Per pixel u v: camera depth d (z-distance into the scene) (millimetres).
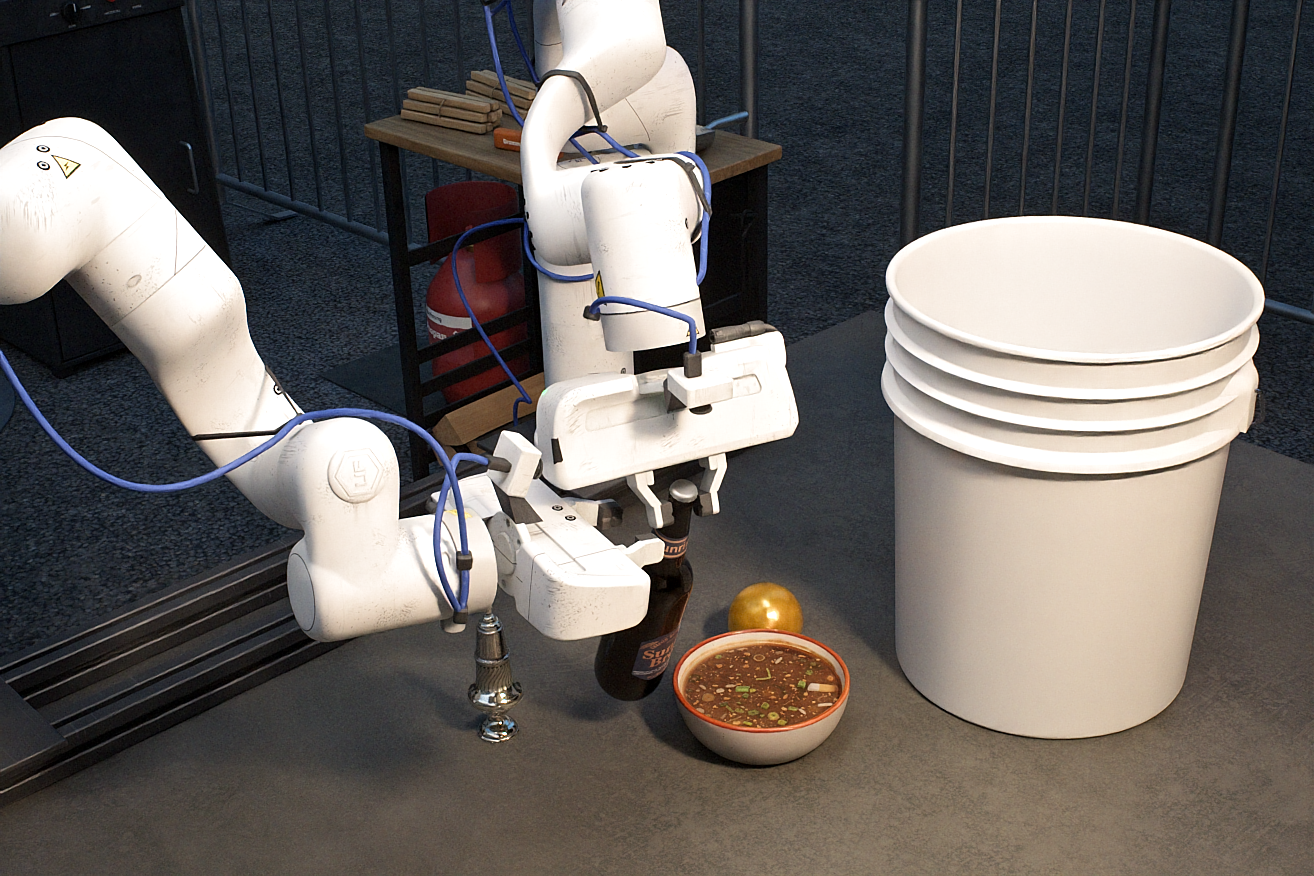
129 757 1468
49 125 1087
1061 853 1332
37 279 1038
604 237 1248
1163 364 1286
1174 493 1354
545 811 1394
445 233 3787
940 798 1395
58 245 1037
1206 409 1323
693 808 1393
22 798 1421
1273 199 3767
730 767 1439
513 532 1241
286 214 5071
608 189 1237
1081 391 1291
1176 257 1491
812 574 1706
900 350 1407
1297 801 1378
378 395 3974
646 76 1410
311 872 1334
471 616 1654
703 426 1294
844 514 1811
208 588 1633
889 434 1971
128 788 1430
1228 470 1875
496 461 1207
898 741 1464
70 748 1437
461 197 3774
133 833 1379
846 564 1722
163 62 4074
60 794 1425
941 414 1367
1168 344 1523
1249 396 1354
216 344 1163
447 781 1431
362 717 1513
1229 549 1728
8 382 4092
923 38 3127
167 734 1496
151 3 3994
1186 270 1486
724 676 1481
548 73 1363
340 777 1438
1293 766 1418
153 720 1489
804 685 1463
